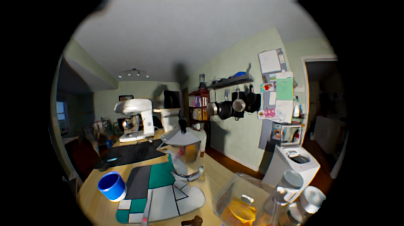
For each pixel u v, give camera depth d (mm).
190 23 624
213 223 78
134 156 317
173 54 1313
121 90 2003
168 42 946
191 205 128
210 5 355
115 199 72
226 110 1225
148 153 365
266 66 703
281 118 662
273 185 432
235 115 1243
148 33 648
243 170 1041
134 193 128
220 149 1692
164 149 121
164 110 585
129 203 91
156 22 508
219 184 193
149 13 347
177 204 128
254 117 1001
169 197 147
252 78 856
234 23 569
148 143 486
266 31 502
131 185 152
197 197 153
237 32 721
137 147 414
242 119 1181
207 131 1866
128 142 469
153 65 1594
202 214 103
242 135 1201
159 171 248
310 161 214
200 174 171
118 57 862
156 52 1141
